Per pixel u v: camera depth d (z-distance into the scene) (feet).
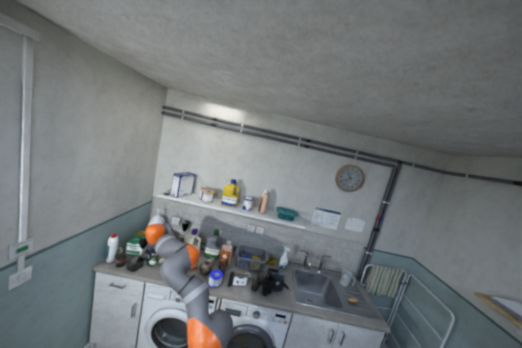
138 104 4.692
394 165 5.995
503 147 3.744
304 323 4.640
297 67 2.317
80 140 3.479
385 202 6.028
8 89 2.425
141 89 4.678
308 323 4.639
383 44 1.543
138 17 2.003
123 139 4.473
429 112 2.794
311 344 4.730
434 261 5.710
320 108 3.981
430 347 5.272
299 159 5.997
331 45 1.717
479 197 4.921
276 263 6.154
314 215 6.268
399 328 6.371
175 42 2.404
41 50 2.656
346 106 3.430
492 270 4.334
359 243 6.374
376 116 3.624
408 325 6.074
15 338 3.157
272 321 4.616
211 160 6.031
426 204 6.178
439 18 1.184
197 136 5.920
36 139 2.829
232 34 1.913
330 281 5.986
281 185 6.131
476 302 4.491
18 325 3.158
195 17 1.768
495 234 4.428
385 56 1.696
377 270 6.129
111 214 4.634
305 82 2.739
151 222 5.751
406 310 6.265
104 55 3.563
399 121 3.604
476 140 3.689
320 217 6.276
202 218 6.296
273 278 4.775
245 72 2.891
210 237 5.627
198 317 2.853
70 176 3.448
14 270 2.928
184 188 5.634
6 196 2.640
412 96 2.387
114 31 2.496
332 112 4.083
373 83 2.276
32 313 3.335
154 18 1.950
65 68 2.990
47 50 2.721
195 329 2.752
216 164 6.049
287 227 6.313
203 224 6.328
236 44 2.097
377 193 6.139
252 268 5.548
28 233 3.001
